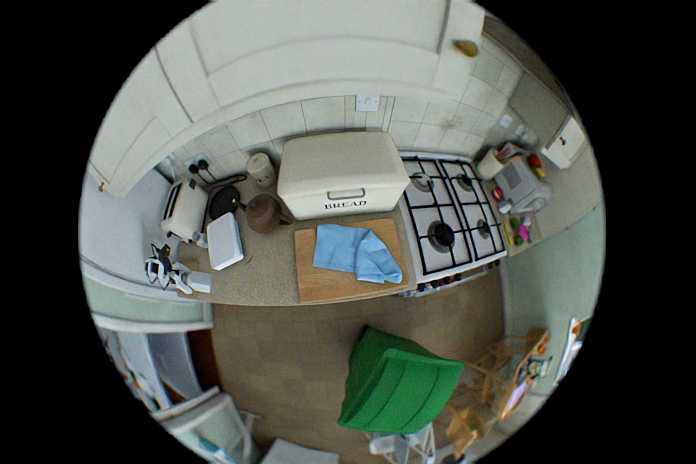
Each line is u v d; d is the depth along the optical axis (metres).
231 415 0.684
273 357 1.150
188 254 0.564
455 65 0.123
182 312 0.861
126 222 0.239
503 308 1.195
